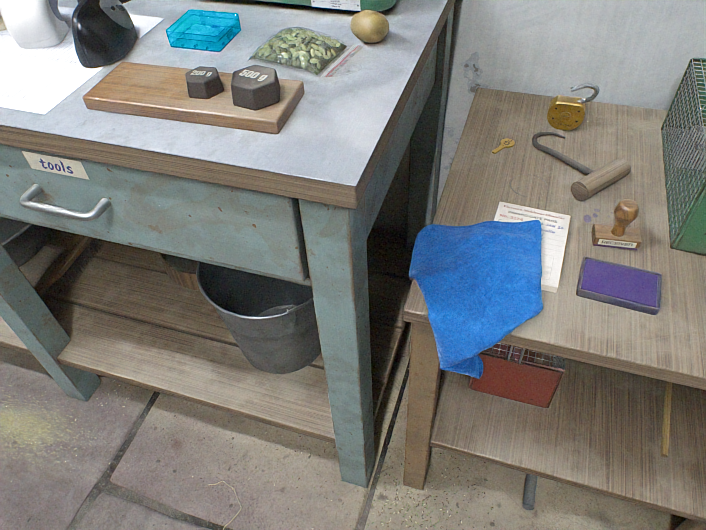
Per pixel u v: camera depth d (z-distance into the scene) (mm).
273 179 582
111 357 1226
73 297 1350
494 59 1069
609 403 1061
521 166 925
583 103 954
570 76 1047
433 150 1176
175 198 674
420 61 740
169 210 695
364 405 947
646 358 666
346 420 980
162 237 743
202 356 1217
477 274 741
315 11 831
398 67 706
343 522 1146
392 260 1387
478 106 1054
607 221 828
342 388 899
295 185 579
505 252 751
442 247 794
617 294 718
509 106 1049
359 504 1169
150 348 1238
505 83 1097
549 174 908
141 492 1208
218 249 722
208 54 753
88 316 1308
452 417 1056
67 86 708
